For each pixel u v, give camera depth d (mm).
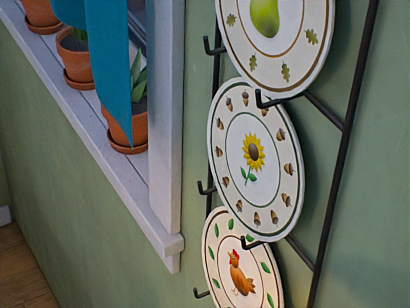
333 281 844
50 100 1741
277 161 819
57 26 1631
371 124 690
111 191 1530
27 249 2719
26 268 2656
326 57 719
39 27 1628
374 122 685
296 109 798
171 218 1202
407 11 601
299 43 696
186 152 1108
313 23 673
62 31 1475
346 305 836
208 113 996
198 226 1160
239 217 912
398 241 711
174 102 1047
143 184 1314
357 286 802
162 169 1158
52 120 1786
